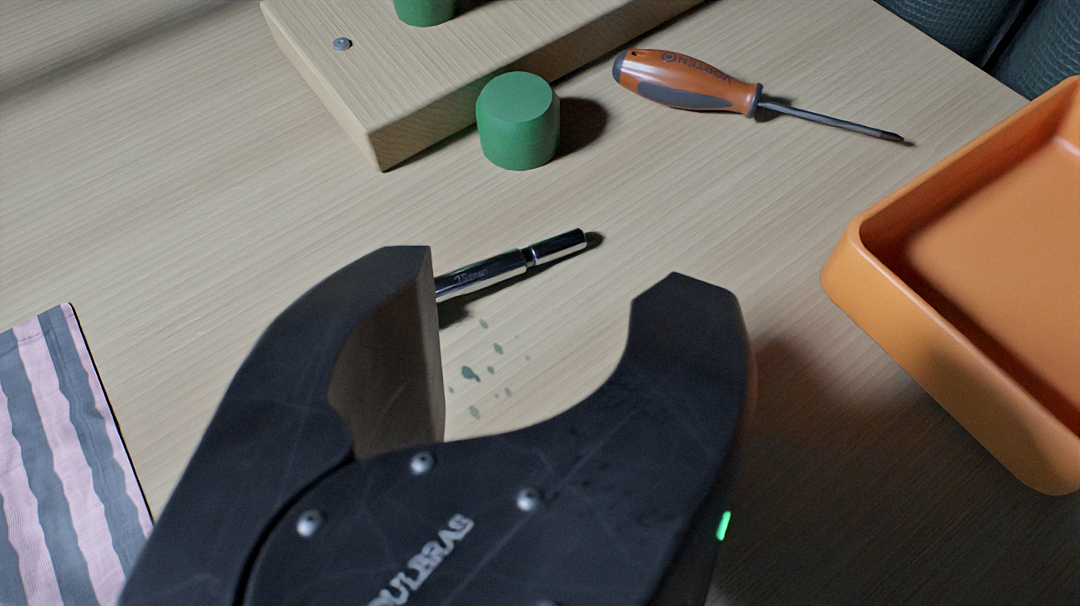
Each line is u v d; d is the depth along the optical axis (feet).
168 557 0.281
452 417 0.887
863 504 0.820
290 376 0.374
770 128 1.138
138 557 0.280
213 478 0.315
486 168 1.104
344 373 0.402
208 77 1.227
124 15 1.322
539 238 1.031
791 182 1.077
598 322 0.955
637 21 1.220
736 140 1.125
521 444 0.335
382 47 1.112
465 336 0.947
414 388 0.521
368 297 0.454
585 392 0.901
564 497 0.309
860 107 1.158
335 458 0.326
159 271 1.013
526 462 0.325
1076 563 0.782
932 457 0.848
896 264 0.979
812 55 1.227
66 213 1.073
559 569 0.279
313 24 1.145
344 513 0.300
